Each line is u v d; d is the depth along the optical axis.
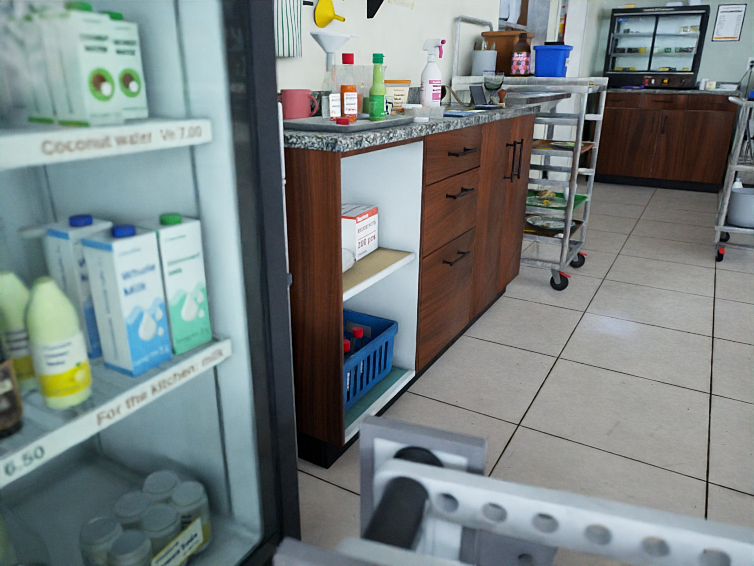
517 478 1.540
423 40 2.507
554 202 2.992
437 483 0.737
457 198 1.786
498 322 2.501
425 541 0.846
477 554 0.861
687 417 1.820
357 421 1.580
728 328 2.462
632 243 3.686
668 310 2.644
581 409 1.859
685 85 5.155
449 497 0.806
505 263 2.547
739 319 2.554
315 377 1.467
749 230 3.216
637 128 5.355
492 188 2.191
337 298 1.349
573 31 5.183
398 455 0.797
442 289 1.924
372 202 1.736
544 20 4.133
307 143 1.247
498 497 0.712
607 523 0.673
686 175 5.272
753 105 3.032
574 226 3.080
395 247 1.744
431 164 1.660
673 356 2.213
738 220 3.317
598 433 1.735
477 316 2.514
